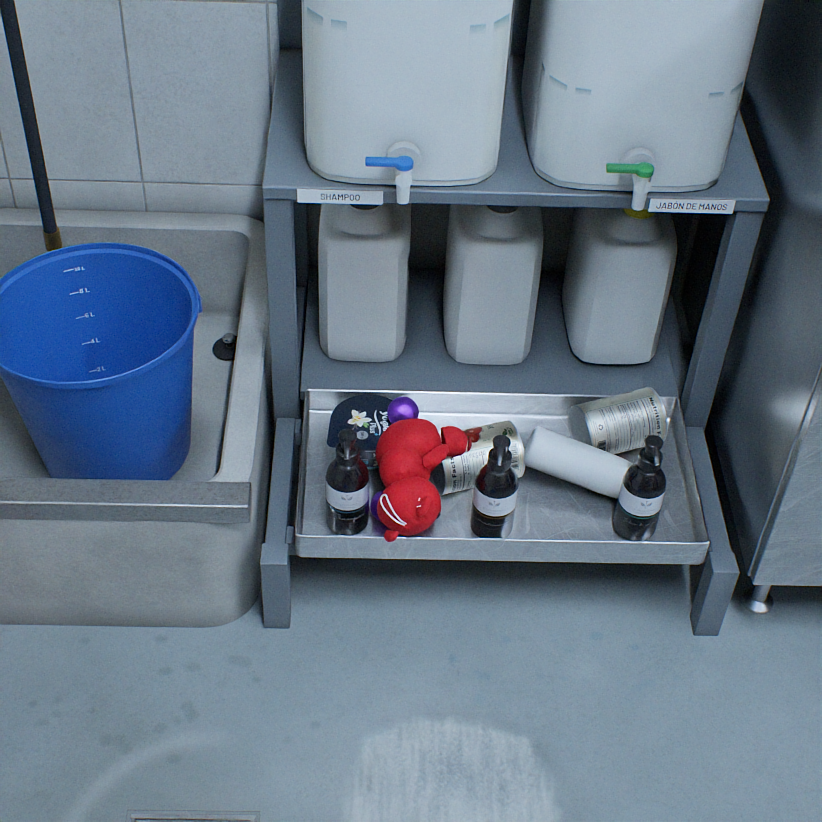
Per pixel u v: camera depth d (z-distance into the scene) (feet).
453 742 5.484
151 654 5.740
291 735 5.480
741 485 5.777
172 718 5.518
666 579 6.138
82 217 6.602
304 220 6.551
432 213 6.695
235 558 5.607
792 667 5.813
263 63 6.094
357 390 6.092
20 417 6.449
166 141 6.387
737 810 5.310
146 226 6.580
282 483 5.863
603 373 6.355
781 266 5.281
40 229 6.582
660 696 5.681
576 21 4.787
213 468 6.219
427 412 6.187
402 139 5.092
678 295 7.084
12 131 6.344
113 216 6.617
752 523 5.601
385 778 5.355
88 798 5.246
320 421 6.128
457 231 5.951
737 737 5.550
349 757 5.417
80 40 6.008
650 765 5.441
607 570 6.163
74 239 6.626
